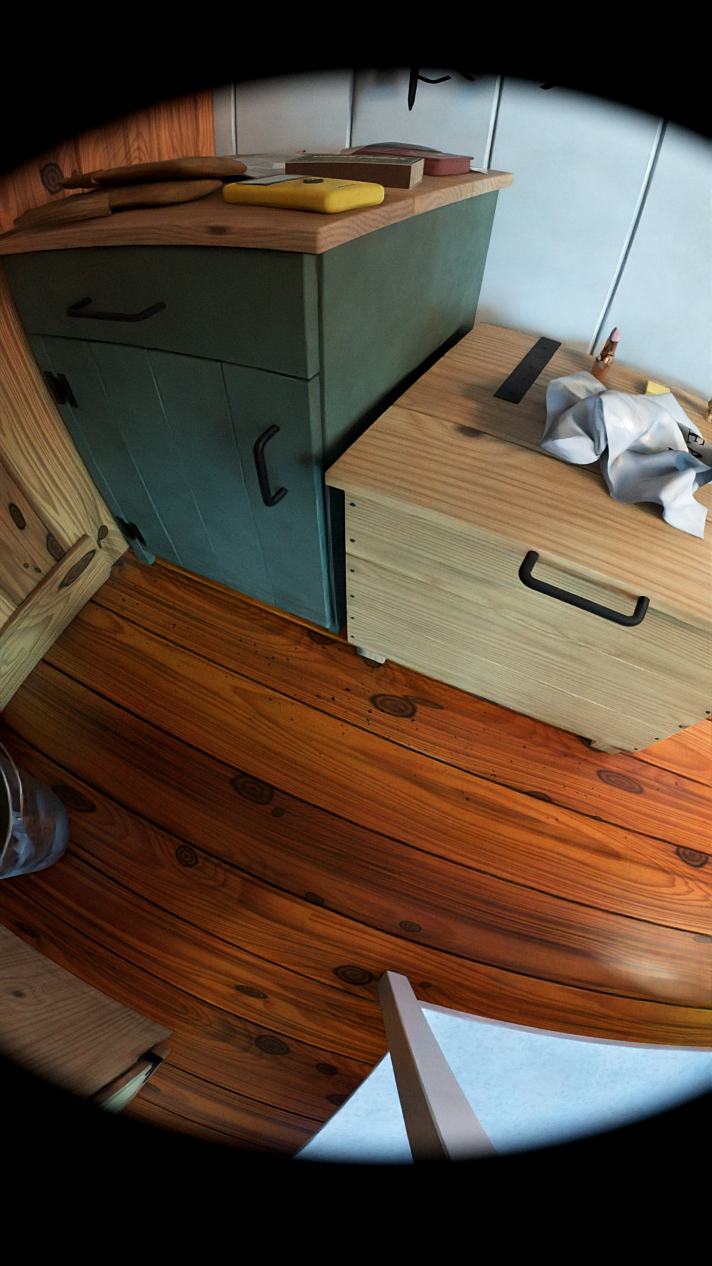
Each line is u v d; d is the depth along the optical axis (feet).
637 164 1.359
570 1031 2.150
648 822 2.831
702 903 2.551
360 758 2.992
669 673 2.000
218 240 1.085
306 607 3.022
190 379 1.712
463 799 2.895
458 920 2.542
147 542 3.214
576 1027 2.163
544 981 2.343
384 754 3.009
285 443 1.844
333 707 3.133
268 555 2.665
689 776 2.974
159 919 2.440
